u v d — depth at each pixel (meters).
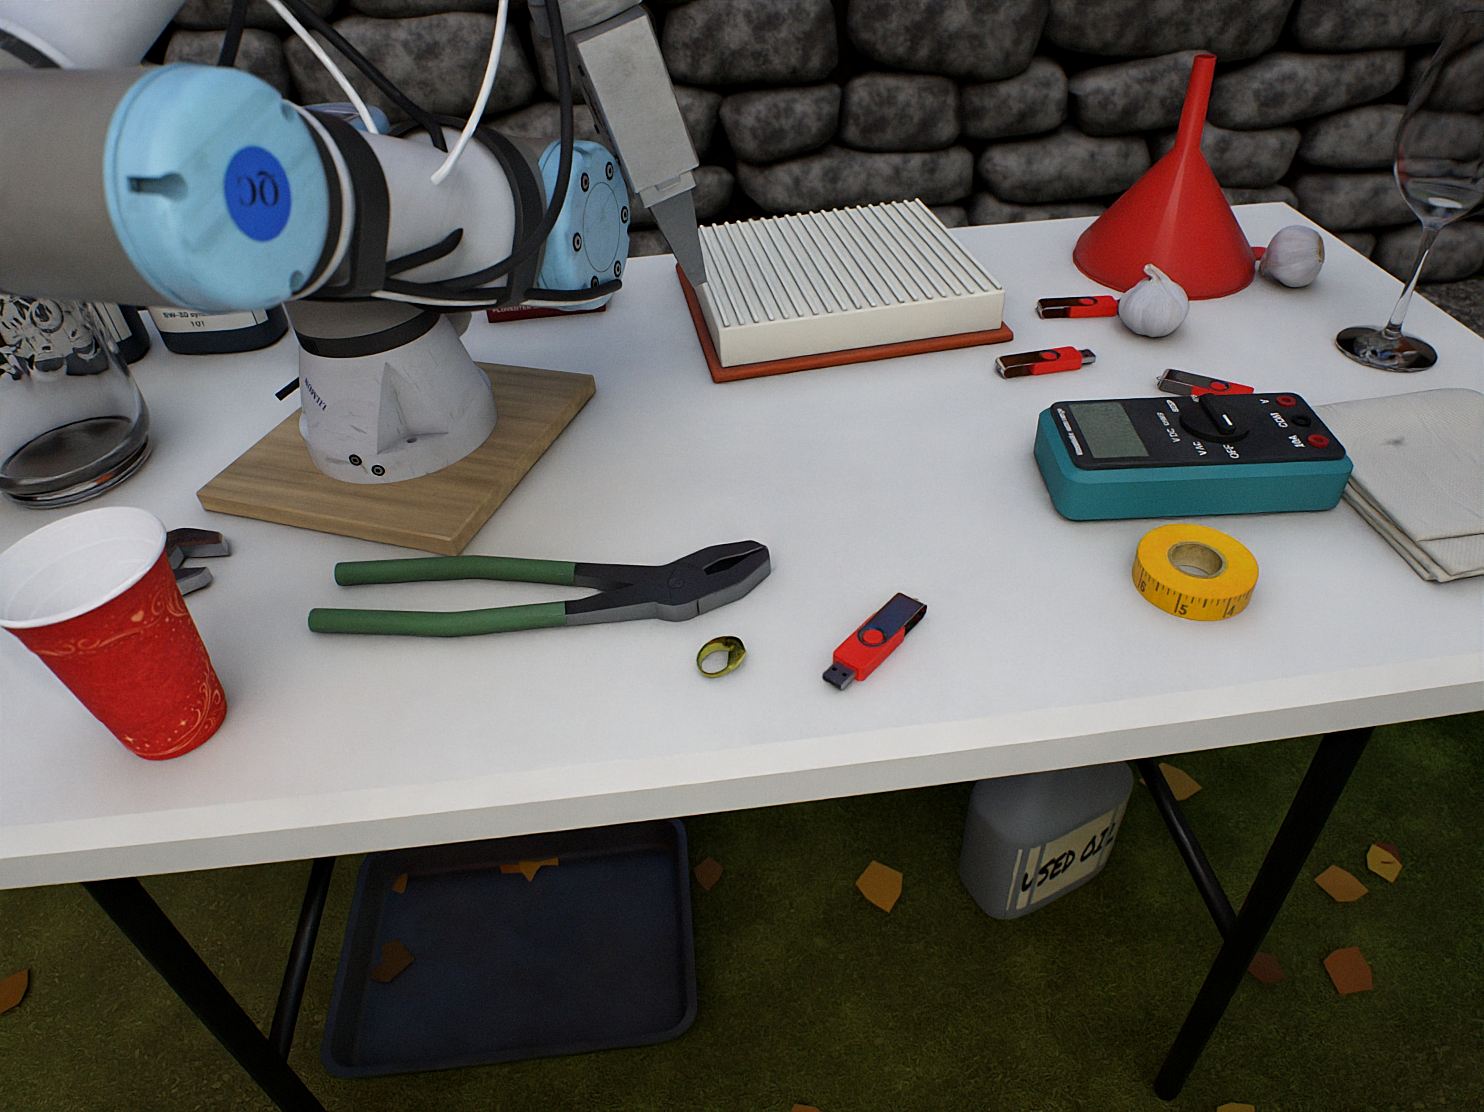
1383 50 2.014
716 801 0.461
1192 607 0.494
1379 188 2.190
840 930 1.159
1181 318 0.710
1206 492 0.548
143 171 0.262
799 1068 1.037
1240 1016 1.049
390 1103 1.027
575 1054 1.050
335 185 0.343
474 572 0.548
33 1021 1.111
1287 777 1.287
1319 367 0.688
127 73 0.277
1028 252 0.866
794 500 0.598
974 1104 0.998
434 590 0.551
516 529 0.590
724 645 0.488
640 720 0.468
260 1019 1.105
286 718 0.481
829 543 0.564
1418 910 1.128
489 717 0.474
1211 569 0.522
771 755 0.452
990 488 0.596
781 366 0.714
